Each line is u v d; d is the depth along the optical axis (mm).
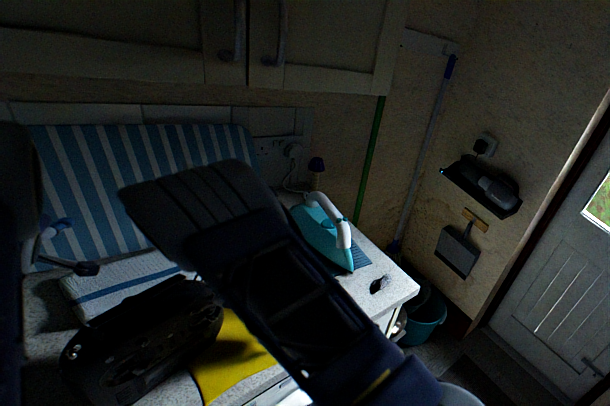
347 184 1311
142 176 706
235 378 629
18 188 226
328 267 906
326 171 1189
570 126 1265
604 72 1153
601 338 1720
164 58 468
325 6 599
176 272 711
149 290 508
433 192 1704
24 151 232
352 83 728
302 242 337
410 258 1944
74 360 449
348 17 643
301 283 324
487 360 1887
